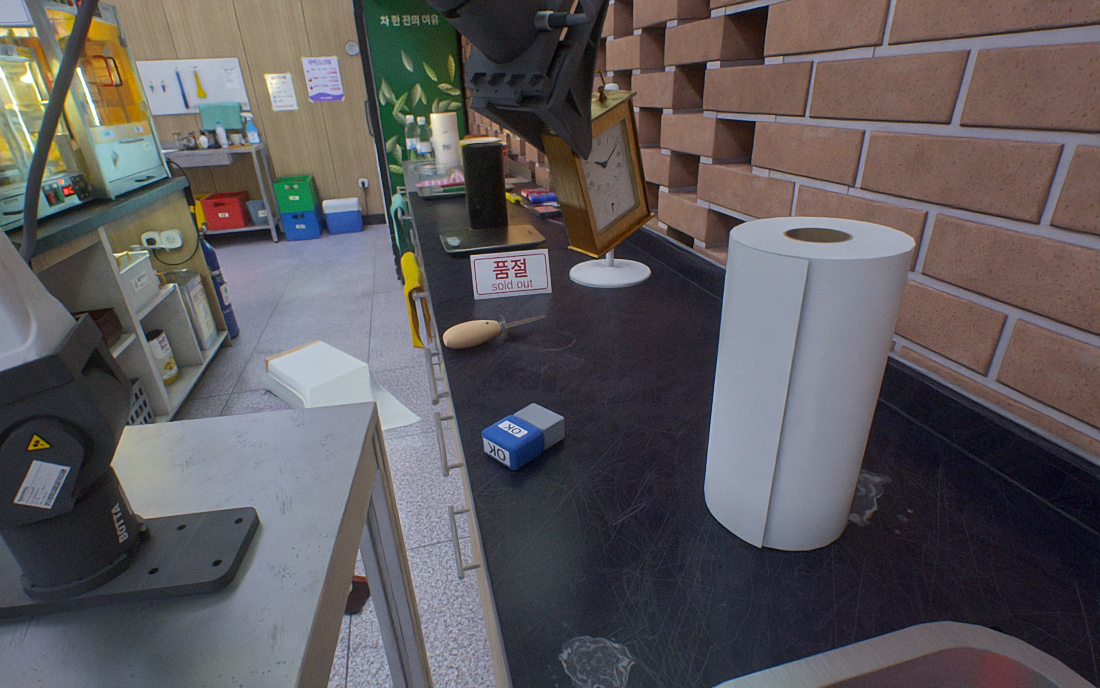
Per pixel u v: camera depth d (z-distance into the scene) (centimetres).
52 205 182.0
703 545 42.4
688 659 34.1
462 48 345.8
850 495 40.9
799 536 40.7
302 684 30.6
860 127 59.4
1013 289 46.2
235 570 37.0
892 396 58.0
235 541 38.4
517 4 35.7
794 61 67.5
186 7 465.3
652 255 110.7
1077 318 42.0
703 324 80.1
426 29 329.9
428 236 136.0
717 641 35.1
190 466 48.3
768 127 73.3
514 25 36.5
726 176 84.5
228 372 276.5
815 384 35.4
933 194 51.9
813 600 37.5
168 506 43.6
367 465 51.5
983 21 45.5
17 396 29.6
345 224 536.6
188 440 52.0
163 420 218.1
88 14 27.1
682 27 90.4
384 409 230.7
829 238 38.0
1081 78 39.6
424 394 247.3
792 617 36.4
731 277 37.5
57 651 32.4
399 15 323.8
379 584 62.5
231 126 501.8
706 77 85.7
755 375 37.1
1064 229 42.3
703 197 91.8
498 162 131.3
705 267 91.3
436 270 110.1
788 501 39.6
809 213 68.2
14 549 33.4
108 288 198.3
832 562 40.3
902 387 56.6
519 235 125.3
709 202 90.5
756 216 78.8
